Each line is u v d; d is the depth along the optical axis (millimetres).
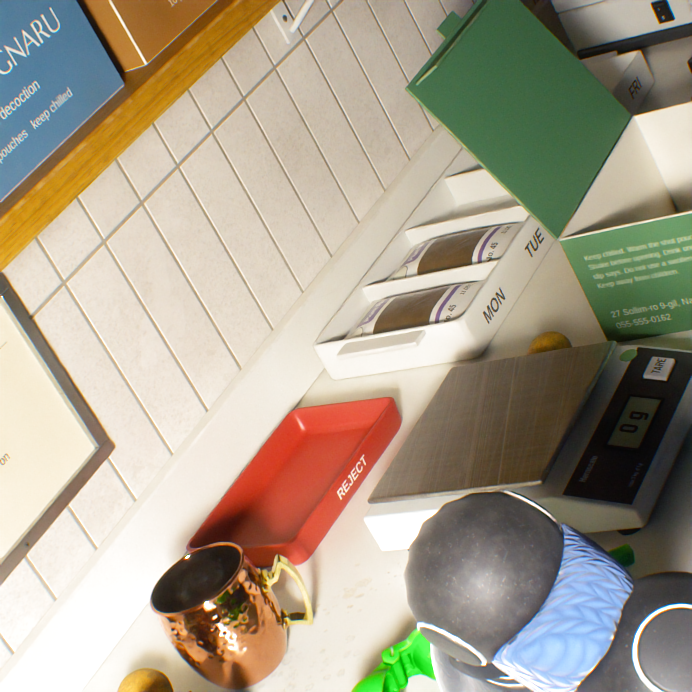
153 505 1575
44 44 1258
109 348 1585
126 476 1581
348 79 1927
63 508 1496
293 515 1557
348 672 1314
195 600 1401
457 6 2124
